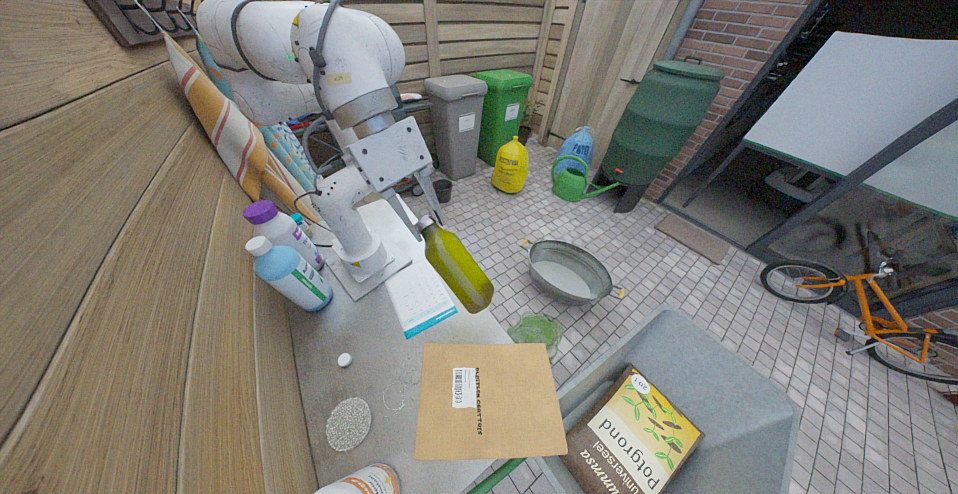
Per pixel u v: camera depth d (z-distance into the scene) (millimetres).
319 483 345
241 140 570
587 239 1942
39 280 150
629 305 1513
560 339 1358
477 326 539
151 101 383
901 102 1045
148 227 279
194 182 424
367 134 245
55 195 182
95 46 289
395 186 2242
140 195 286
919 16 2378
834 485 850
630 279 1659
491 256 1803
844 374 1164
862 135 1201
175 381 226
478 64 2303
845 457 910
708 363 768
